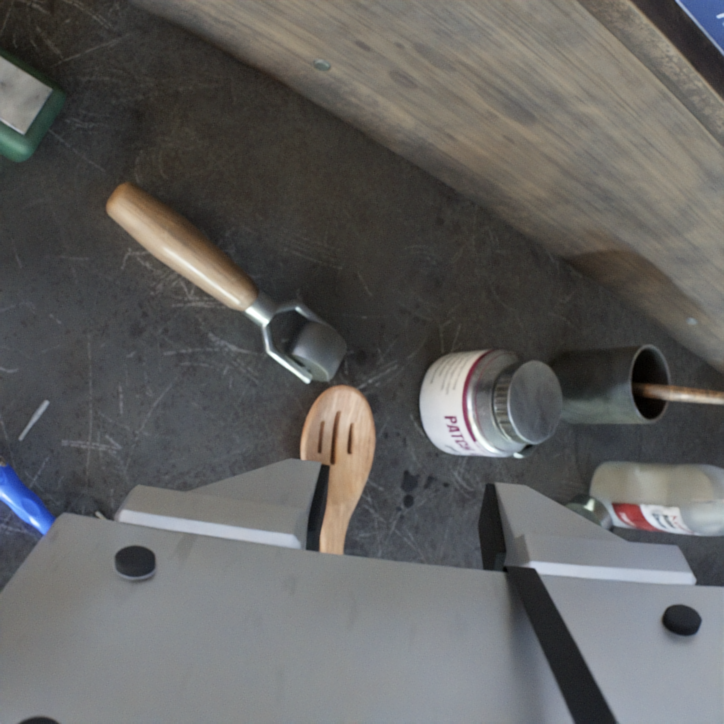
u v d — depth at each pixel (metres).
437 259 0.629
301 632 0.100
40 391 0.442
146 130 0.487
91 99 0.464
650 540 0.795
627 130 0.490
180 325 0.498
